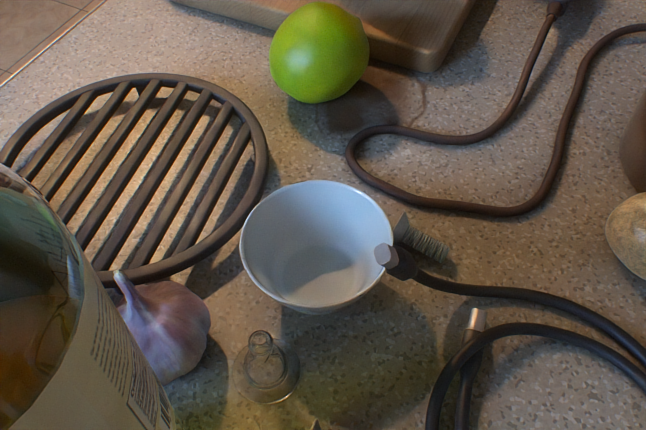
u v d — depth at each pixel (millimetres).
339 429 314
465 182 410
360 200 349
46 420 133
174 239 387
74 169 424
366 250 353
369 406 321
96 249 384
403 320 350
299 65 413
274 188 410
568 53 487
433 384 327
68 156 408
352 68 418
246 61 490
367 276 343
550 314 350
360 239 357
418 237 367
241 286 366
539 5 526
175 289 326
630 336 334
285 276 359
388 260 294
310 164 423
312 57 408
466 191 406
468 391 314
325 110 453
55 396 133
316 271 362
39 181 418
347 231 362
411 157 425
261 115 452
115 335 163
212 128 421
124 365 167
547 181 401
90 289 148
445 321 349
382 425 315
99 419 154
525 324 333
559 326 346
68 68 489
